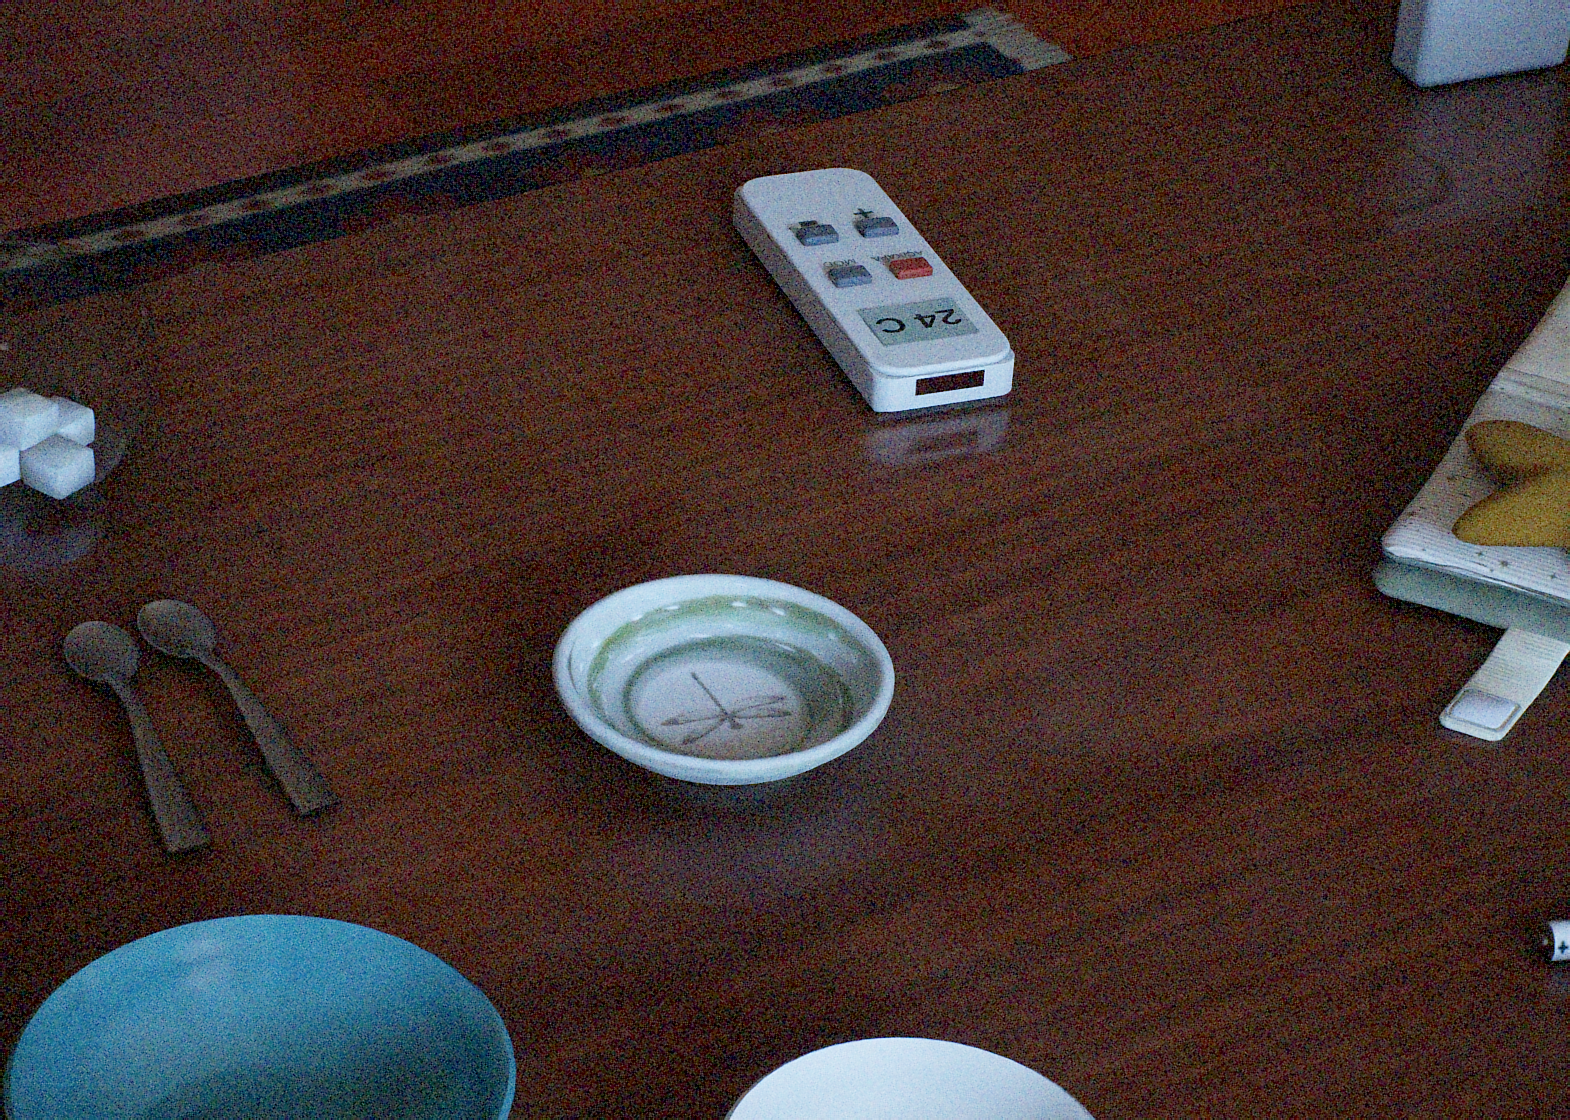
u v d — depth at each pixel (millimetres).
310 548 1157
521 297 1294
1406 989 1010
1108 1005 997
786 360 1268
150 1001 943
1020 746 1092
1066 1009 995
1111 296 1317
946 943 1015
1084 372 1273
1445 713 1113
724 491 1198
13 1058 901
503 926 1011
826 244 1300
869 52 2496
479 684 1103
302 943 952
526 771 1069
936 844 1051
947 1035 984
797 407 1243
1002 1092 930
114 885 1016
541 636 1125
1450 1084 979
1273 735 1104
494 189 2309
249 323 1268
